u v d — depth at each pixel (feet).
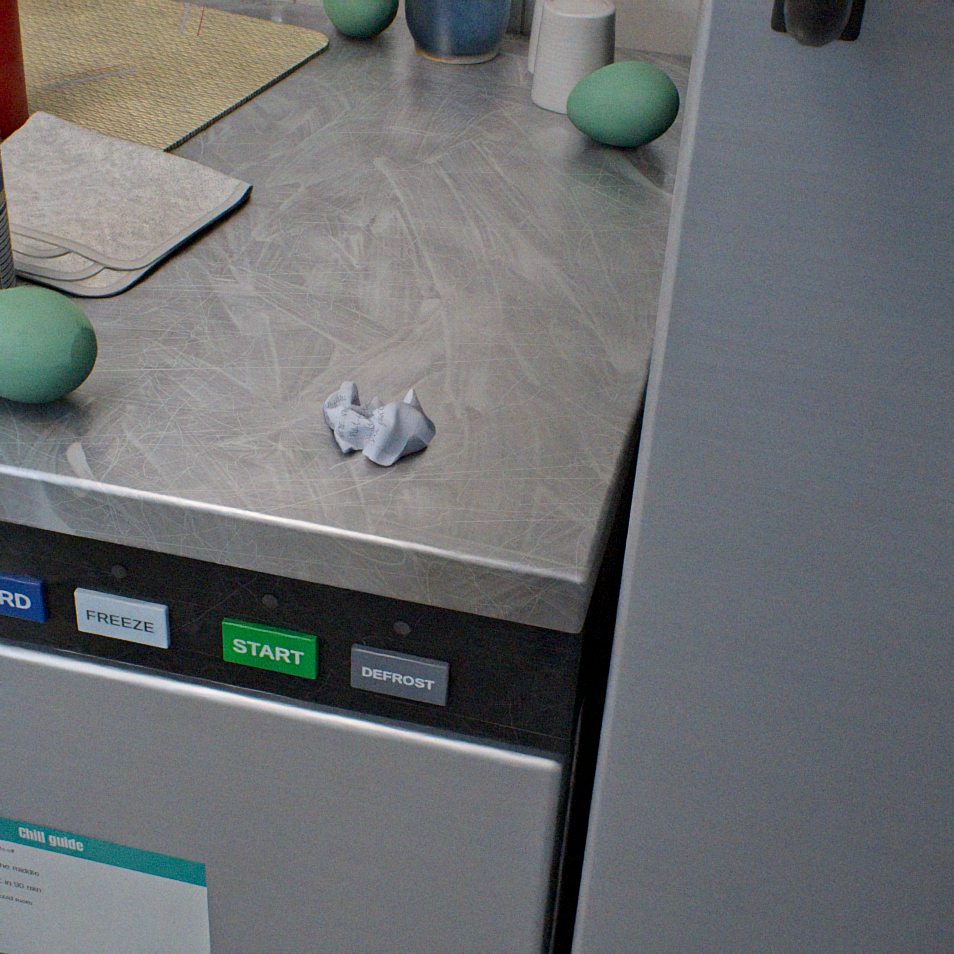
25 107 3.607
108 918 3.179
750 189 2.046
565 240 3.364
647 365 2.964
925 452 2.192
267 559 2.556
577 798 3.081
